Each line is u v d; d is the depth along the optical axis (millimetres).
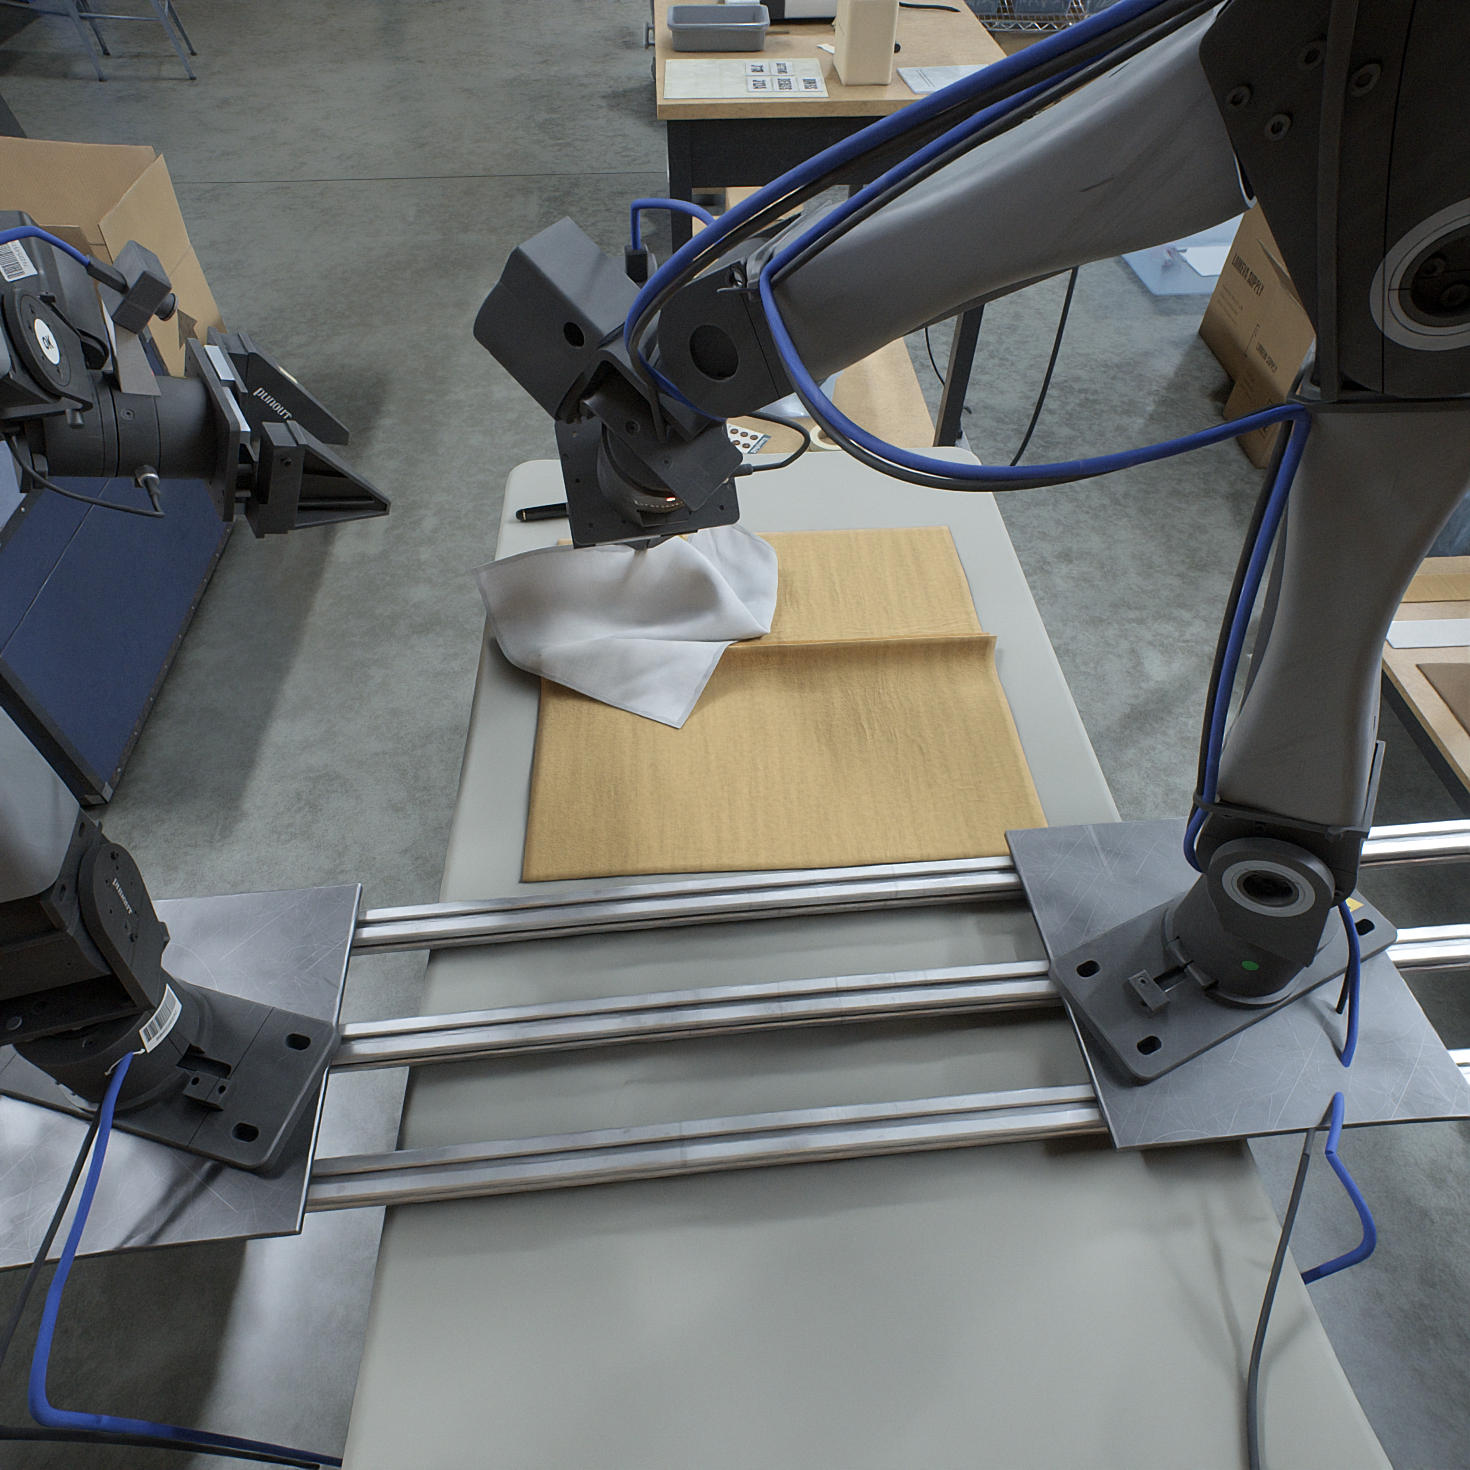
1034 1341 439
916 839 615
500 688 707
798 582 779
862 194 312
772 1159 483
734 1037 532
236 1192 459
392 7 5321
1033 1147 494
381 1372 434
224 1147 462
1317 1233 1301
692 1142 480
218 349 619
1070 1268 458
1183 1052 488
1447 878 1659
